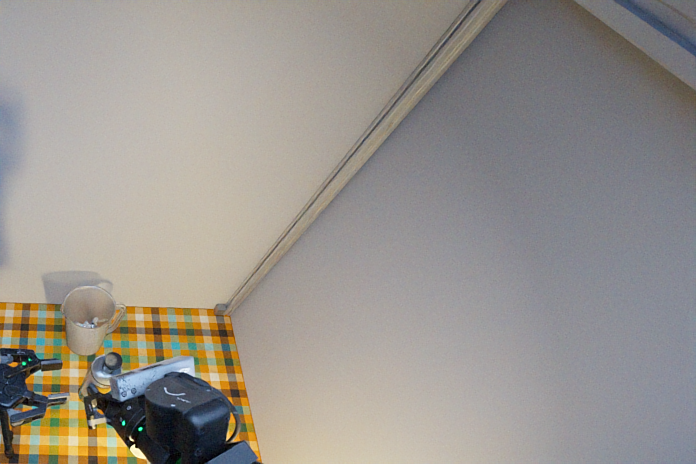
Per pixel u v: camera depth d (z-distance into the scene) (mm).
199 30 405
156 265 791
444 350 412
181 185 596
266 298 777
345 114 485
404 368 460
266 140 522
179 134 516
